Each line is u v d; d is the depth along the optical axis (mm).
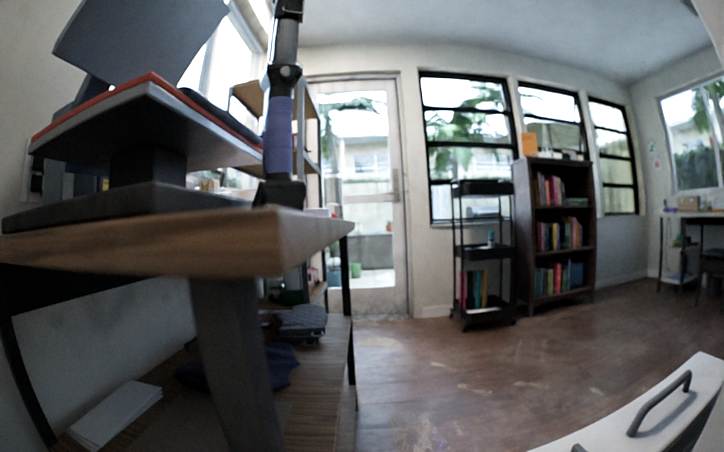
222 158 387
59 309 314
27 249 106
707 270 1057
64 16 212
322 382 574
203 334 130
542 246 2018
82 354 351
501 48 2226
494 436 800
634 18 1145
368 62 2266
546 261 2271
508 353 1465
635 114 2314
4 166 174
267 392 150
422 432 901
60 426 208
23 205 234
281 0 292
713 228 1296
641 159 2326
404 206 2378
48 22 174
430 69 2335
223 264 109
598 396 821
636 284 2169
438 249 2302
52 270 279
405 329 2071
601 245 2330
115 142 228
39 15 138
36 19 136
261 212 110
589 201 2045
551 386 1025
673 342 913
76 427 211
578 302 2094
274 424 150
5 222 162
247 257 110
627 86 2300
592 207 1994
